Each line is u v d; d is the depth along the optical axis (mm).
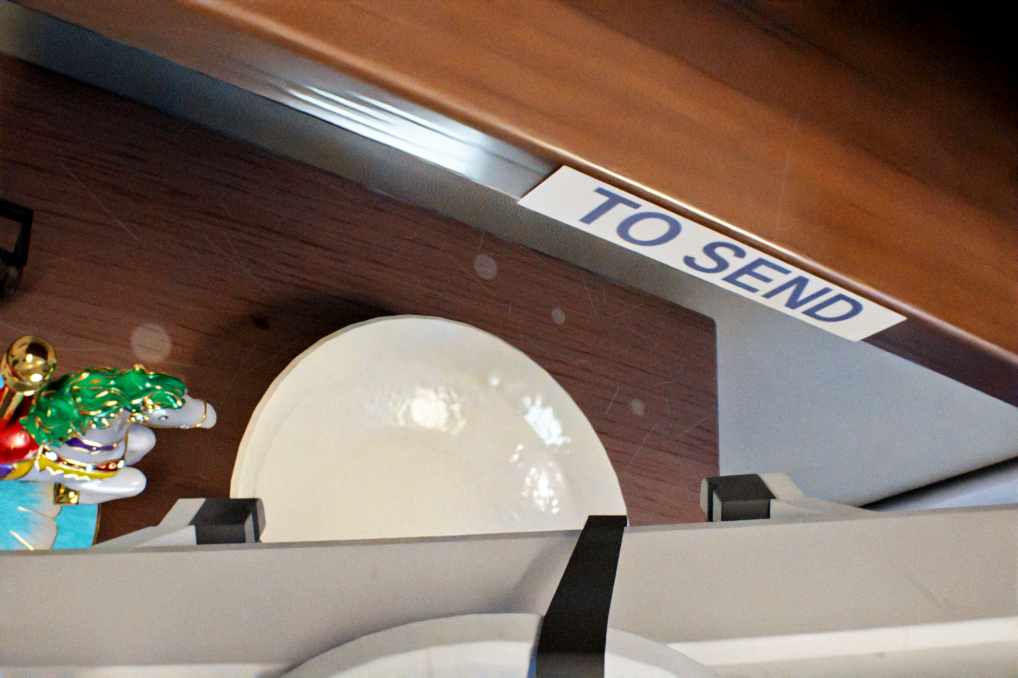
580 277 446
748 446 664
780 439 651
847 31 173
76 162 340
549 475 386
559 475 386
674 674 88
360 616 123
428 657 86
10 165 328
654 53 143
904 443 649
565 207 136
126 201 346
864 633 116
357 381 355
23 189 328
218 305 353
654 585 129
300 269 375
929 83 183
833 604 122
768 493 187
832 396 592
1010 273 178
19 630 120
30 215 292
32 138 334
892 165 167
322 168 421
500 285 422
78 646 117
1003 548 135
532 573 134
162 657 114
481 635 87
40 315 319
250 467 312
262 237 370
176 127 365
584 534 135
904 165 169
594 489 383
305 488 344
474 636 87
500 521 381
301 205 383
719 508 186
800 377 572
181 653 115
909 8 189
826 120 161
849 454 669
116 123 353
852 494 736
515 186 133
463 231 420
